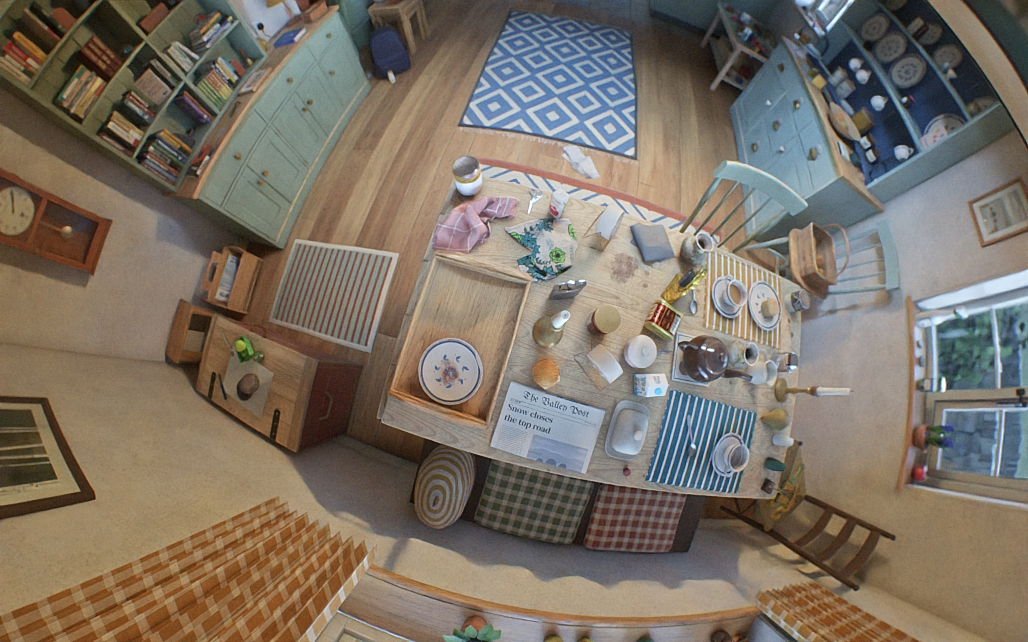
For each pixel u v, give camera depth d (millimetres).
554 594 684
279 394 1069
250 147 1161
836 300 1174
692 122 1891
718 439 763
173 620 153
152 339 1066
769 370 740
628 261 865
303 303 1628
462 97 1912
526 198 905
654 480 747
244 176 1199
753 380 753
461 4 2230
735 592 658
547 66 1977
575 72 1965
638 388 766
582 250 873
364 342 1584
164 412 752
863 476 733
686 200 1747
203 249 1347
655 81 1977
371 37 1595
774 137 1380
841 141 886
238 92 1011
